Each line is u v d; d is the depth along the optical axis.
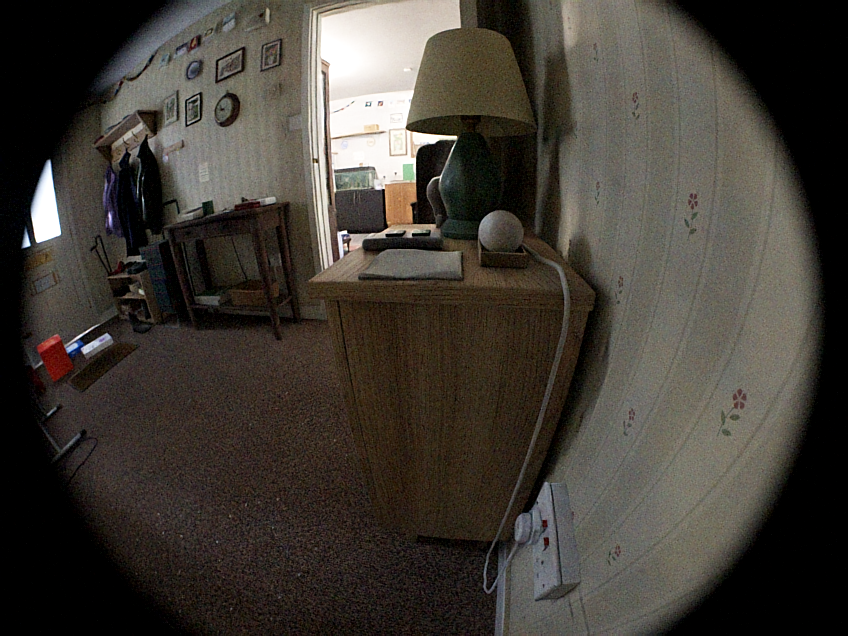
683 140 0.128
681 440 0.135
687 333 0.146
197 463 0.828
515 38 0.643
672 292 0.165
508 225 0.335
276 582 0.510
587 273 0.337
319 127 1.463
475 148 0.443
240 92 1.335
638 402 0.200
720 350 0.112
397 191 4.359
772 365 0.072
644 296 0.205
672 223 0.160
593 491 0.248
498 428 0.381
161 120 1.436
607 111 0.232
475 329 0.324
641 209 0.202
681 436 0.136
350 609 0.474
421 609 0.483
